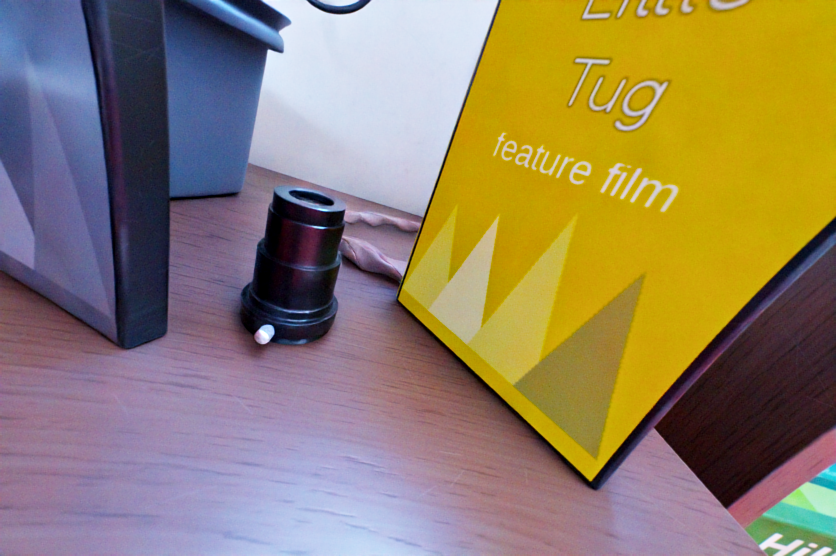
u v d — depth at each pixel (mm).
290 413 116
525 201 141
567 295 130
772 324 202
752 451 197
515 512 111
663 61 107
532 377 143
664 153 107
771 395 195
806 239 89
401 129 412
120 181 95
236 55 230
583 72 123
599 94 120
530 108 138
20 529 77
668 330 108
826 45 87
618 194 116
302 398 123
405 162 428
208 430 103
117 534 79
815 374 183
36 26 88
